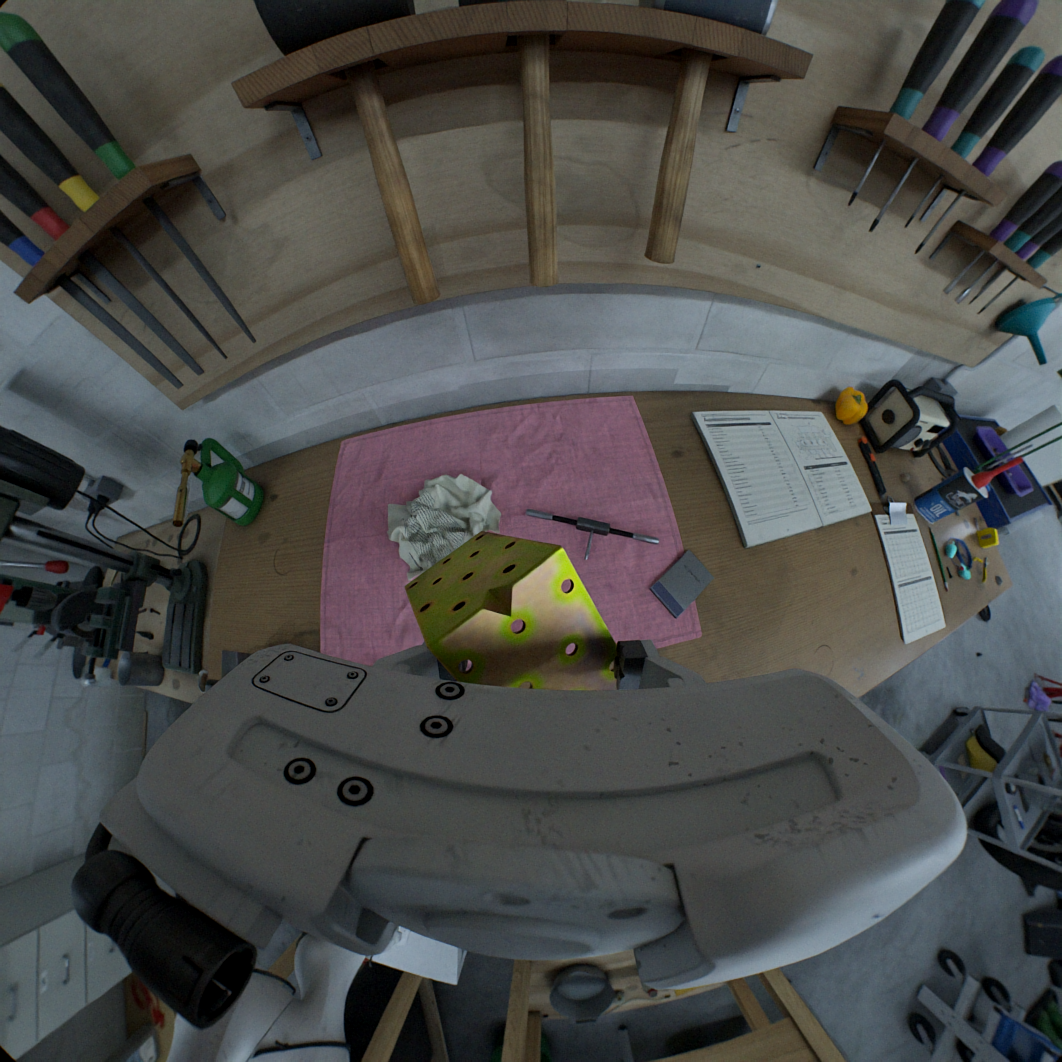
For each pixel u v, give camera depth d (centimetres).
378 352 44.3
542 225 23.0
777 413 56.7
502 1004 53.0
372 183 18.2
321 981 14.3
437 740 6.3
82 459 34.1
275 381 42.3
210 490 42.4
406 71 9.8
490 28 6.5
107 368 23.0
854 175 14.2
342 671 8.3
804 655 39.6
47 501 20.5
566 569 12.5
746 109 12.0
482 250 29.1
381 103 10.2
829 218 19.7
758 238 25.3
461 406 60.4
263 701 6.0
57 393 20.4
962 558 39.8
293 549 51.0
